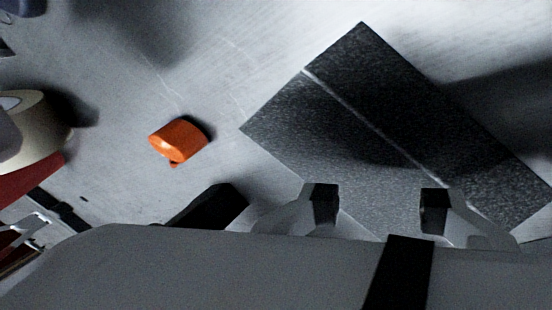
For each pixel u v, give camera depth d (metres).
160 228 0.122
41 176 0.417
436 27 0.141
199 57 0.212
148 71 0.244
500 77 0.143
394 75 0.156
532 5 0.122
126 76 0.260
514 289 0.085
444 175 0.164
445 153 0.163
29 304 0.093
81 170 0.446
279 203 0.290
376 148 0.167
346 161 0.183
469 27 0.136
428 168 0.163
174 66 0.228
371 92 0.157
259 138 0.202
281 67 0.190
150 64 0.238
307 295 0.089
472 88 0.152
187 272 0.100
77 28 0.246
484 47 0.138
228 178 0.298
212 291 0.093
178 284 0.097
